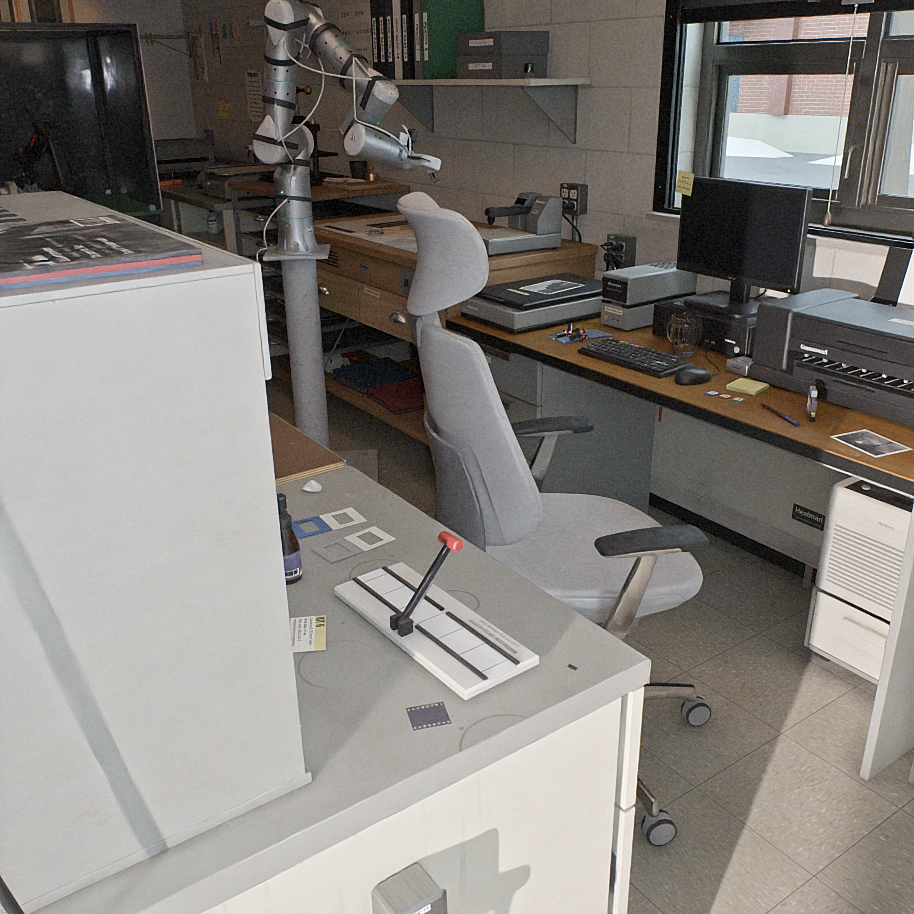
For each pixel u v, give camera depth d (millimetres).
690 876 1820
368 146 2845
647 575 1672
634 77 2952
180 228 5432
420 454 3842
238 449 670
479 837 903
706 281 2910
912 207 2539
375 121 2888
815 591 2392
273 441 1570
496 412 1583
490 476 1673
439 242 1571
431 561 1179
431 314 1654
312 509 1324
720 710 2288
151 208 4676
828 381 2113
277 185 3154
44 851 680
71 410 592
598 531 2046
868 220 2622
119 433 615
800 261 2376
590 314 2881
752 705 2304
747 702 2316
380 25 3595
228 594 704
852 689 2357
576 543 1982
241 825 769
